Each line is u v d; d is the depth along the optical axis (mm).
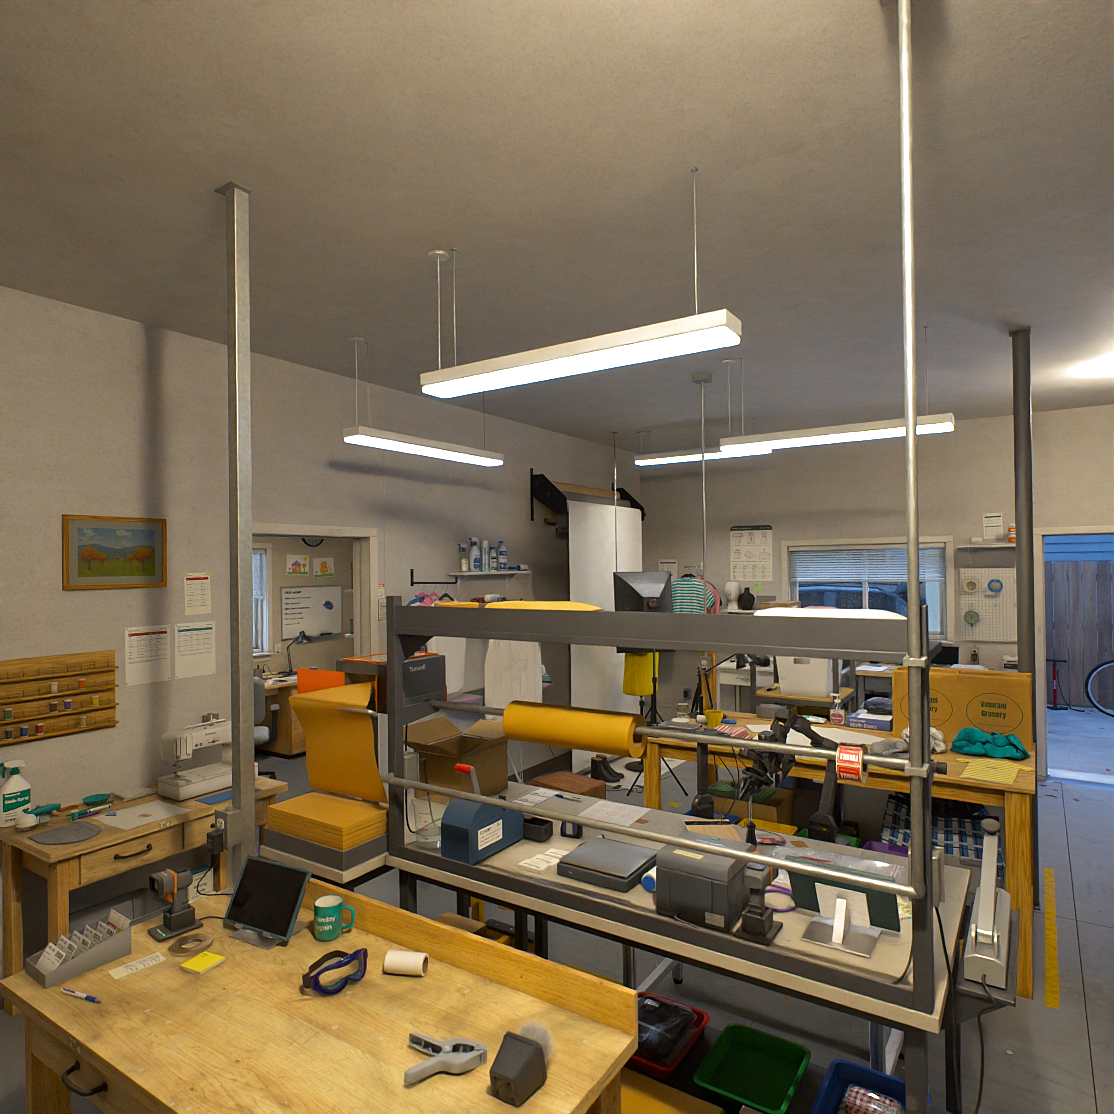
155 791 3419
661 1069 2243
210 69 1766
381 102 1900
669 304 3407
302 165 2192
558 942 3524
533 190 2356
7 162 2155
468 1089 1432
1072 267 3035
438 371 2736
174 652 3677
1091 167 2261
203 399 3825
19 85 1815
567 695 6735
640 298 3325
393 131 2027
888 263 2970
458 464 5508
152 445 3600
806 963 1623
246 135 2037
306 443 4361
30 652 3152
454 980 1809
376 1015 1672
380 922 2022
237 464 2302
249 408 2339
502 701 4446
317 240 2694
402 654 2386
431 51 1714
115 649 3443
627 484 7784
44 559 3202
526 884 2048
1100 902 3861
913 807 1462
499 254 2836
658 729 2030
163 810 3178
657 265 2960
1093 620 8839
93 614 3365
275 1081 1461
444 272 3003
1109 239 2773
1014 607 6087
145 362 3577
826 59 1759
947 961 1629
